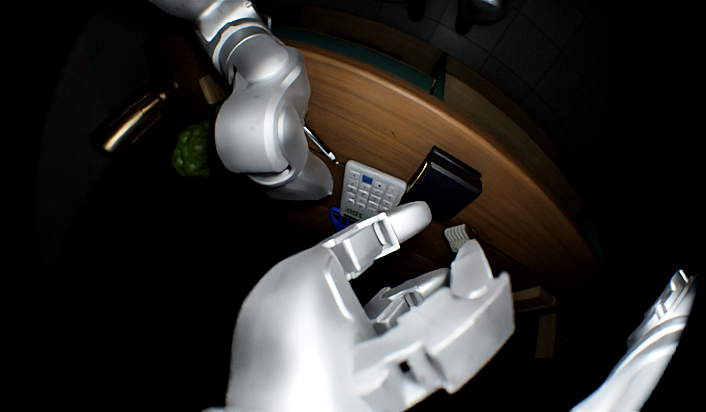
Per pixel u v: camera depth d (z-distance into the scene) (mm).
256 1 669
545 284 355
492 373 689
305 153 145
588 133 591
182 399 237
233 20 103
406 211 126
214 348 454
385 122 225
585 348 623
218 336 487
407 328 51
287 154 116
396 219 124
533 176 208
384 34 692
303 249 795
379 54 295
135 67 323
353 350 50
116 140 196
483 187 239
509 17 446
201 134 292
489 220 280
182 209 632
